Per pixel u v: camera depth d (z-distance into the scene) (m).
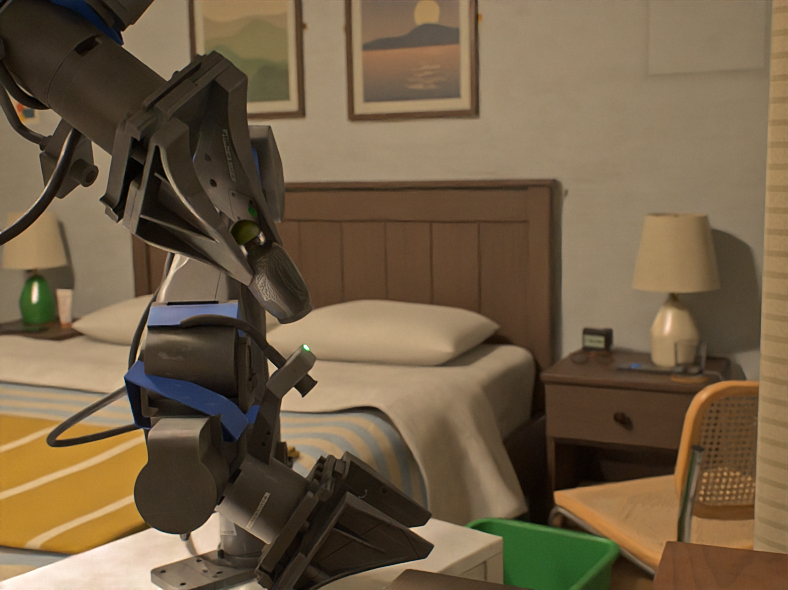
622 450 3.124
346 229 3.410
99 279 3.969
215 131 0.619
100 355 2.858
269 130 0.891
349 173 3.435
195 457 0.685
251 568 0.998
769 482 1.026
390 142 3.354
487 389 2.769
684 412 2.647
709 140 2.920
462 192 3.205
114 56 0.602
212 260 0.643
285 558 0.771
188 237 0.639
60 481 1.766
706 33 2.885
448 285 3.277
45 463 1.876
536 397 3.183
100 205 3.918
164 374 0.743
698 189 2.951
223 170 0.639
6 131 4.076
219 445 0.729
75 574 1.019
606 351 2.980
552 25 3.071
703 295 2.984
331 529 0.728
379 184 3.311
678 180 2.972
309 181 3.444
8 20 0.595
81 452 1.942
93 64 0.595
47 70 0.596
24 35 0.595
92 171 0.694
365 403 2.200
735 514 1.857
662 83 2.955
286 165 3.537
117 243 3.907
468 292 3.250
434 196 3.248
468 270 3.240
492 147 3.204
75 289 4.030
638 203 3.031
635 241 3.049
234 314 0.760
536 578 1.925
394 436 2.191
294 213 3.480
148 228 0.640
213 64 0.603
